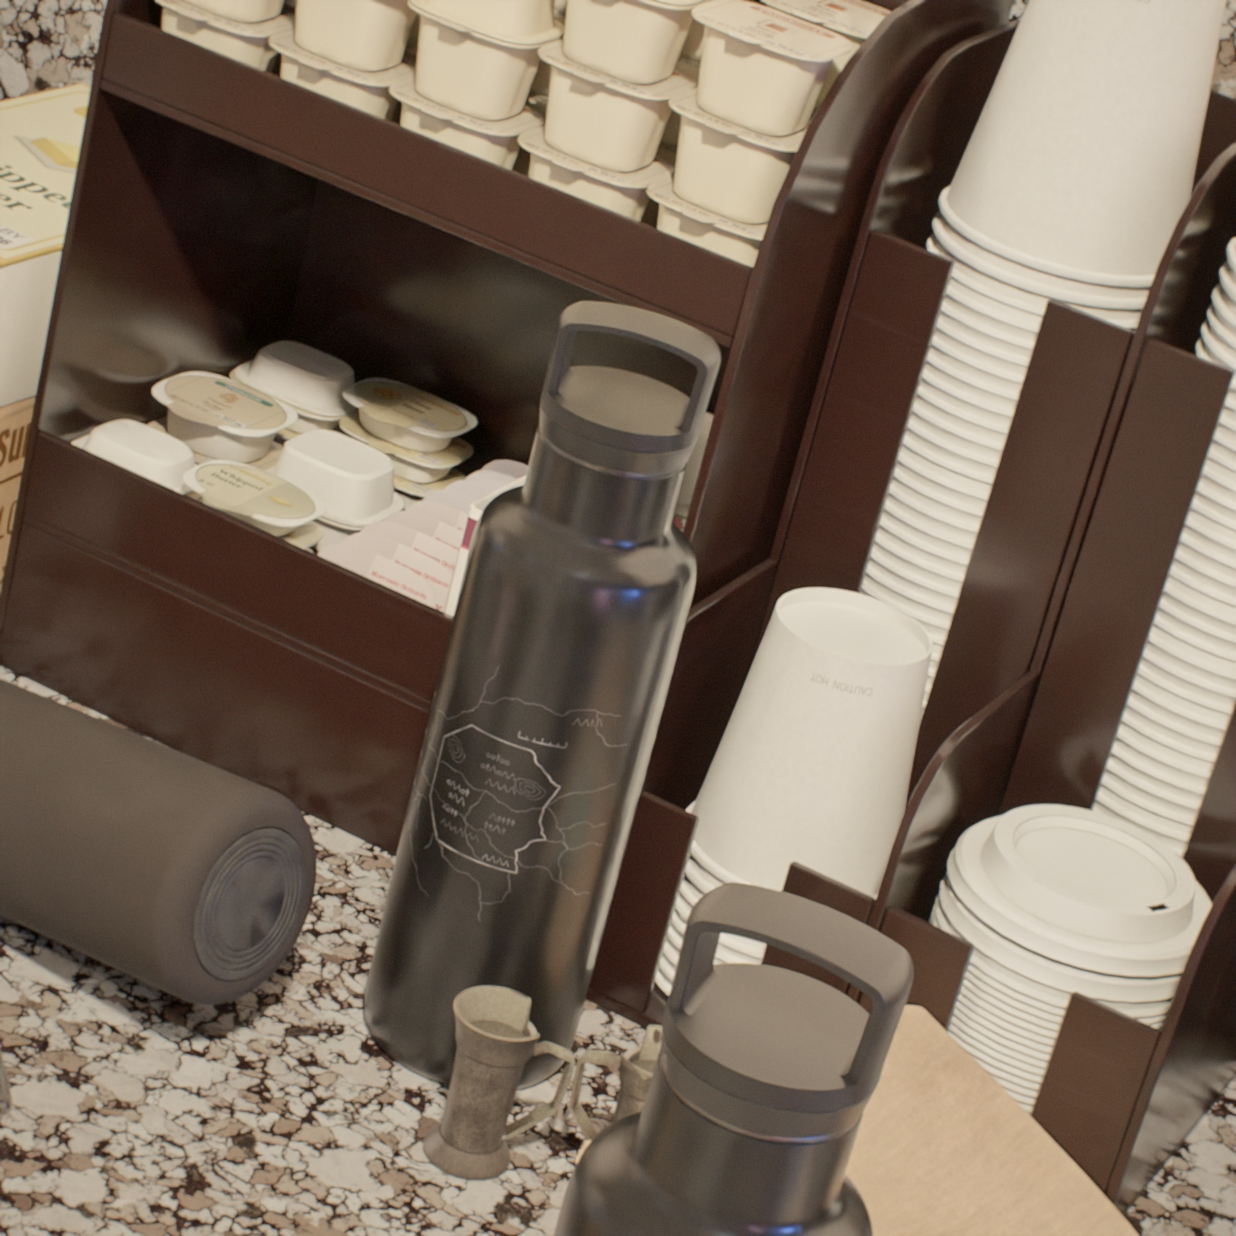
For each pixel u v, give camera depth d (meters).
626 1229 0.825
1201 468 1.238
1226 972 1.234
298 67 1.290
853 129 1.237
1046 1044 1.220
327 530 1.407
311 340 1.515
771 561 1.321
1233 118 1.306
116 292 1.382
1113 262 1.257
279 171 1.459
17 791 1.187
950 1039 1.225
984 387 1.276
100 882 1.161
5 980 1.215
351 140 1.271
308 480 1.404
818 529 1.311
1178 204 1.266
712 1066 0.810
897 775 1.261
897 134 1.261
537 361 1.468
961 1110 1.227
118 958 1.170
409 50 1.321
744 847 1.262
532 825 1.173
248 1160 1.155
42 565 1.387
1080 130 1.242
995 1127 1.223
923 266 1.263
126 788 1.171
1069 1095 1.211
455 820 1.181
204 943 1.159
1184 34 1.235
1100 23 1.232
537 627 1.146
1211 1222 1.255
